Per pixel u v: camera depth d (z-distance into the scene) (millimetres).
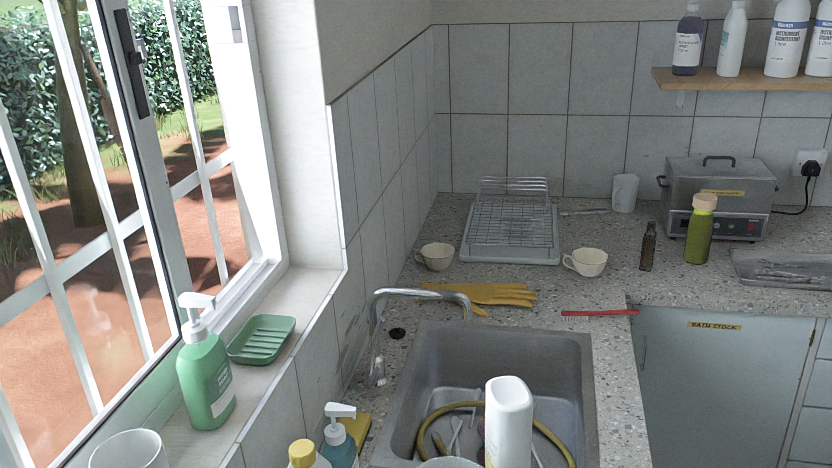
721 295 1630
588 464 1141
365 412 1293
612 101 2079
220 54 1137
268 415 973
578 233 1990
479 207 2168
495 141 2219
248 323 1119
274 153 1241
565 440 1449
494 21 2053
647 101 2057
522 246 1816
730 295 1629
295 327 1139
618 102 2077
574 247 1906
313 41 1128
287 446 1053
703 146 2082
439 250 1851
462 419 1525
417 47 1877
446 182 2325
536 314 1589
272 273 1263
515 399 937
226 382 917
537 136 2181
